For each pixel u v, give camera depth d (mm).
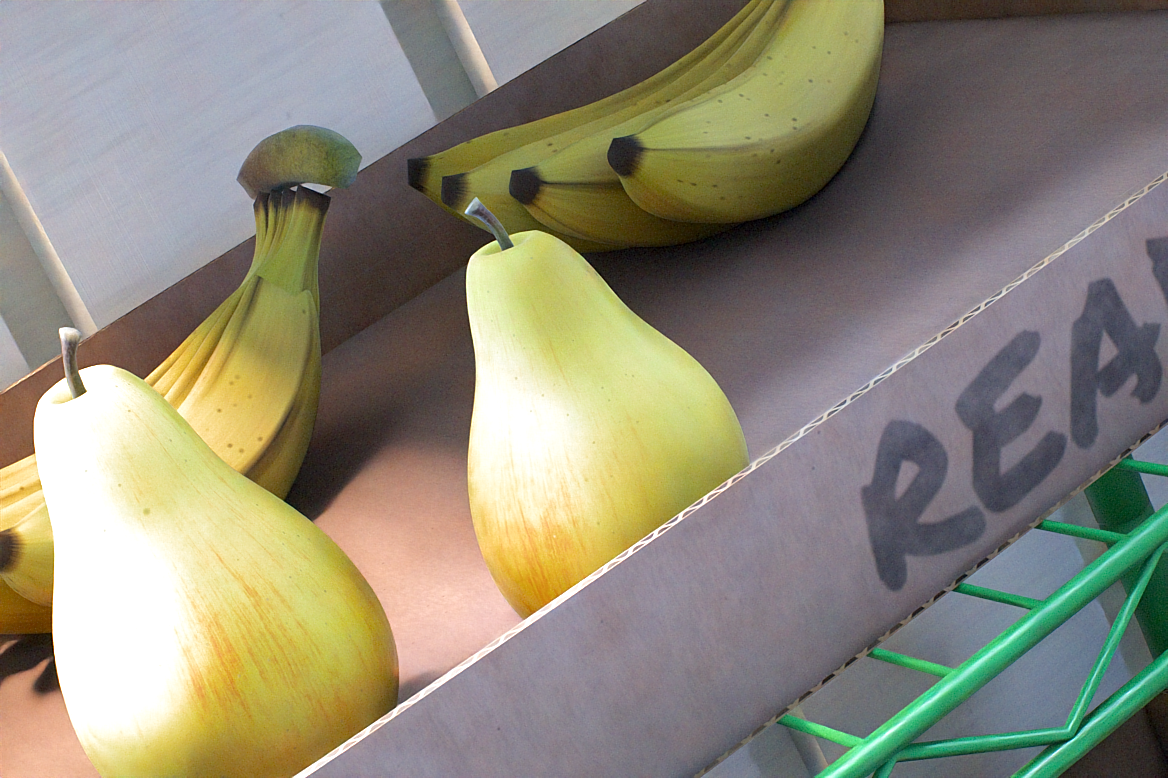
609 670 534
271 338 809
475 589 683
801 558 552
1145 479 1187
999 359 570
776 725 1123
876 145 869
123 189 959
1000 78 876
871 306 739
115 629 570
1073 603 550
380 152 1004
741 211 808
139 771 579
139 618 568
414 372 870
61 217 949
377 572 724
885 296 742
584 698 532
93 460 570
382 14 999
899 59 949
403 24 1019
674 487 589
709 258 841
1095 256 580
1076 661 1178
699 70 869
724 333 772
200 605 567
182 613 566
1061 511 1166
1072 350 580
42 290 962
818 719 1116
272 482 785
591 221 815
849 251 788
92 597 574
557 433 589
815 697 1114
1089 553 1194
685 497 590
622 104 882
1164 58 820
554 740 529
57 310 966
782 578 551
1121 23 873
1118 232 582
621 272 868
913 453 563
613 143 782
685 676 542
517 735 525
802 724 551
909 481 563
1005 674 1160
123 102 956
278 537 581
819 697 1115
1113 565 555
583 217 814
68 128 947
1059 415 581
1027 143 806
